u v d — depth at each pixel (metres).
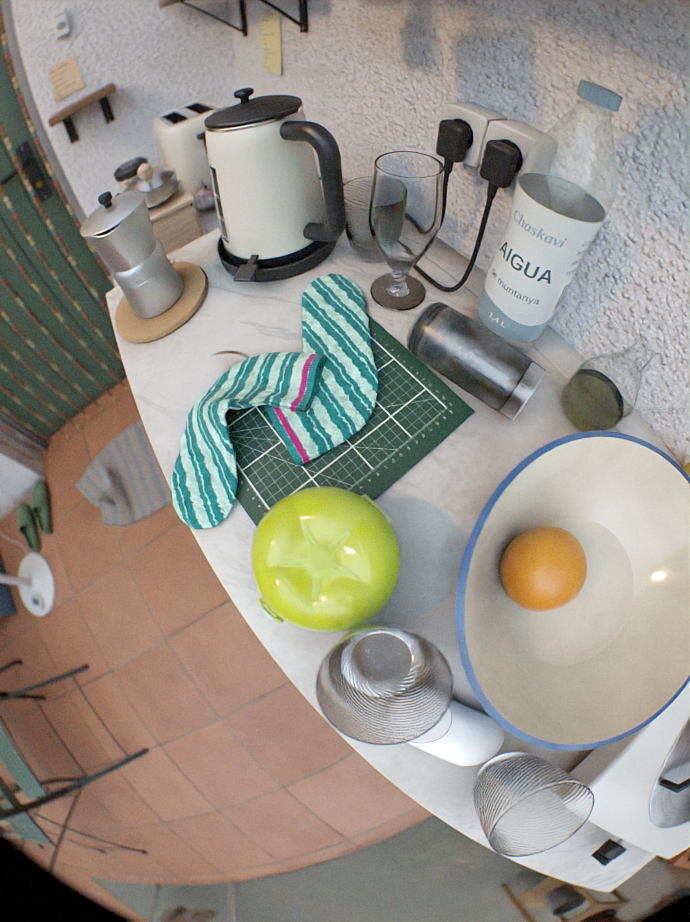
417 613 0.276
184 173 0.549
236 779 0.645
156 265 0.365
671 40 0.108
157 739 0.675
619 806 0.116
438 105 0.349
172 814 0.483
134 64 0.431
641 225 0.258
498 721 0.165
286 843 0.499
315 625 0.211
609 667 0.221
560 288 0.309
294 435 0.339
